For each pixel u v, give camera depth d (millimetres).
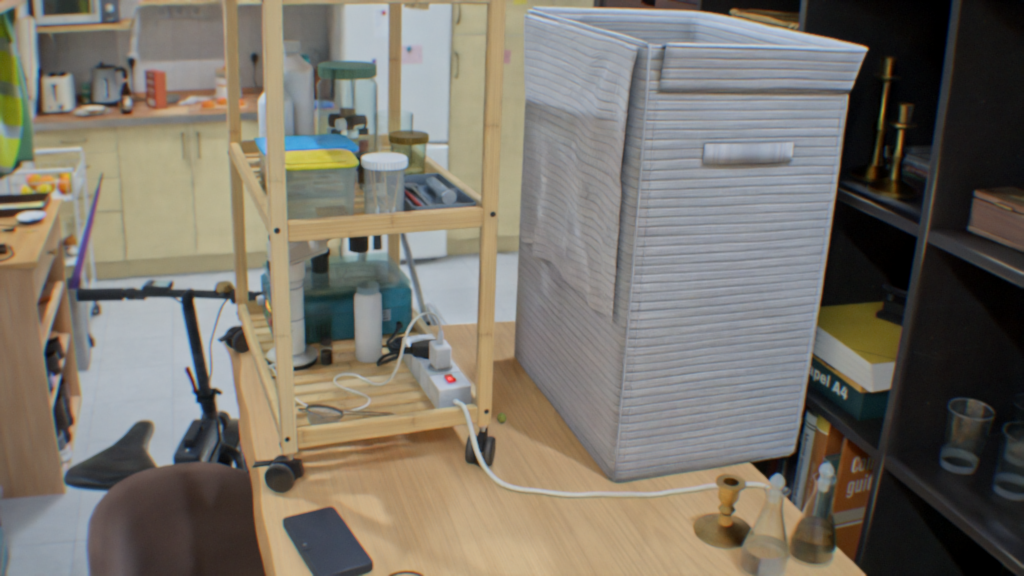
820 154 1448
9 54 3514
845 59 1388
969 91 1278
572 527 1415
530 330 1855
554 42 1607
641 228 1393
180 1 5138
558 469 1568
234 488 1639
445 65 5302
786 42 1576
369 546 1348
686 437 1545
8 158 3633
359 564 1284
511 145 5654
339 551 1309
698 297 1460
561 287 1681
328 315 1781
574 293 1629
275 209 1320
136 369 4201
